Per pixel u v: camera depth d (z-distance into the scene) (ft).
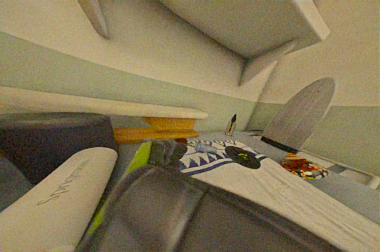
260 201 0.474
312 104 0.981
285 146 1.161
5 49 0.654
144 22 0.783
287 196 0.538
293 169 0.728
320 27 0.891
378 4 1.116
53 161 0.397
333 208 0.545
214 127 1.672
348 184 0.770
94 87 0.810
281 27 0.840
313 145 1.302
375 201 0.675
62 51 0.700
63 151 0.396
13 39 0.648
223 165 0.677
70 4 0.658
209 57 1.107
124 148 0.690
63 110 0.526
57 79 0.736
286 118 1.132
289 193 0.560
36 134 0.350
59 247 0.227
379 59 1.064
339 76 1.184
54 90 0.751
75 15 0.672
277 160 0.889
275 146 1.252
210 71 1.185
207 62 1.121
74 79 0.759
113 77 0.828
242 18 0.781
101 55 0.758
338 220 0.495
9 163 0.518
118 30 0.746
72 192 0.278
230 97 1.528
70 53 0.711
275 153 1.025
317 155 1.215
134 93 0.936
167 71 0.978
